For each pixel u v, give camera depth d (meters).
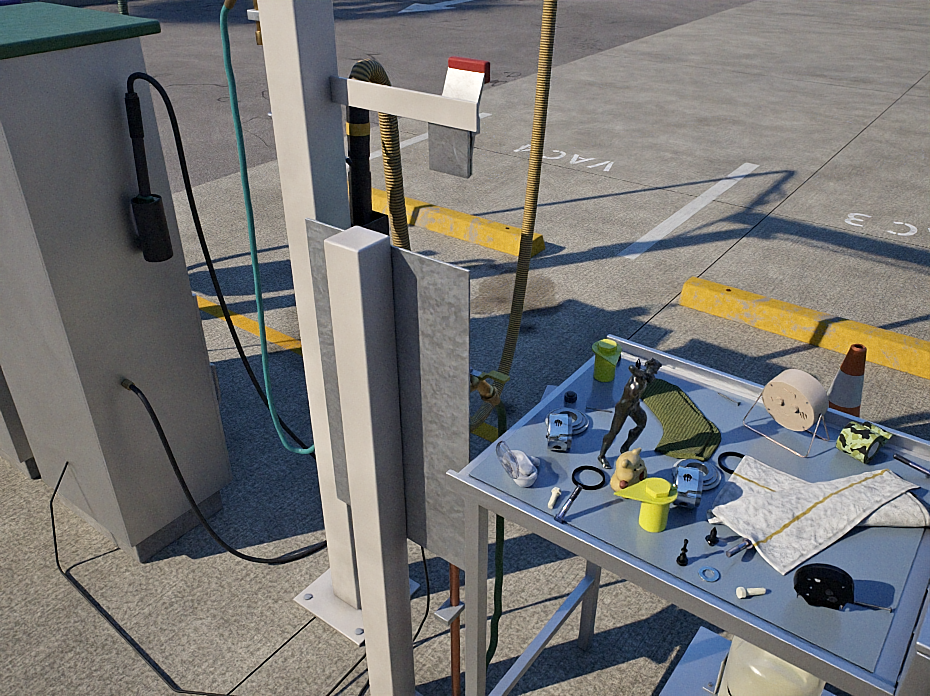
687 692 1.692
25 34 1.687
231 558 2.397
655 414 1.454
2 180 1.775
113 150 1.875
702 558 1.156
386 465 1.510
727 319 3.653
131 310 2.050
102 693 2.005
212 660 2.087
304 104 1.486
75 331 1.942
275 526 2.513
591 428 1.426
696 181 5.267
